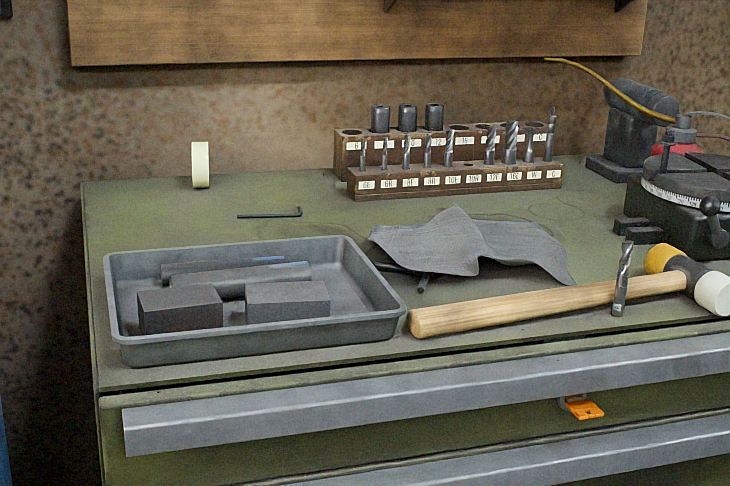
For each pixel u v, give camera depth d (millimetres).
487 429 748
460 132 1160
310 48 1126
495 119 1268
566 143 1316
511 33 1199
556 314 793
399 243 886
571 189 1140
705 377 802
